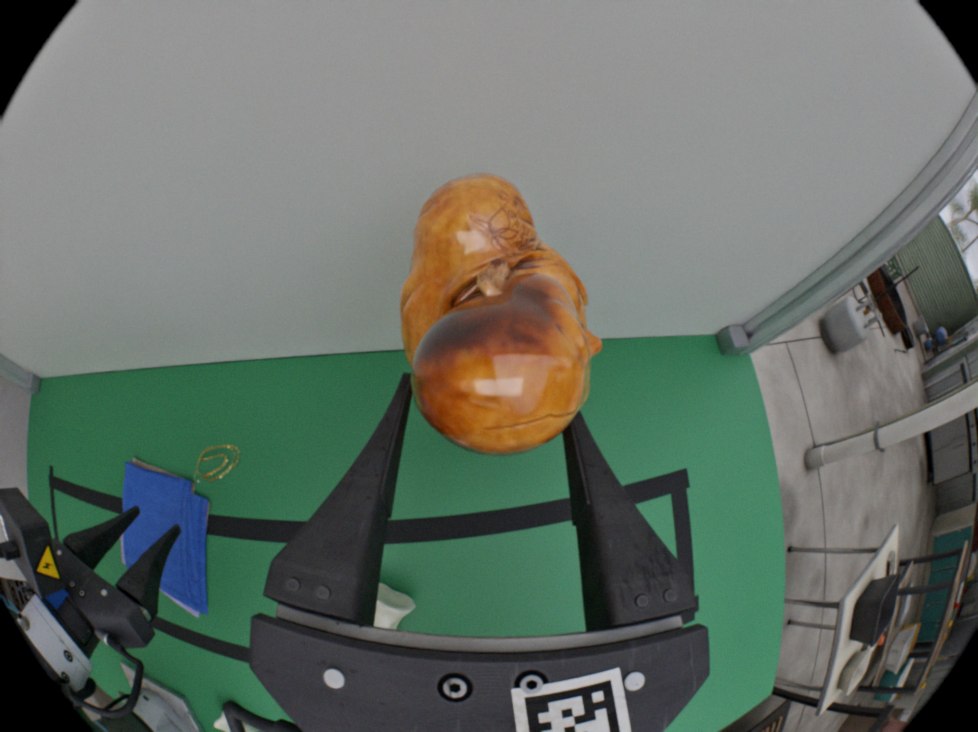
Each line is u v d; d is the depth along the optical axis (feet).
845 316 4.453
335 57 0.338
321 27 0.281
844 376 4.966
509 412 0.275
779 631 1.041
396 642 0.240
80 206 0.297
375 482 0.355
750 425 1.474
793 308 1.207
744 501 1.319
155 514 0.870
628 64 0.398
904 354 6.336
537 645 0.250
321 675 0.168
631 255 0.936
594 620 0.284
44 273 0.336
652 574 0.283
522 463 1.273
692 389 1.494
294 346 1.205
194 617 0.767
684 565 1.181
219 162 0.435
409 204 0.675
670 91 0.440
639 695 0.172
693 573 1.169
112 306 0.656
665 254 0.939
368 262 0.834
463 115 0.492
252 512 1.034
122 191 0.357
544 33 0.353
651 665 0.194
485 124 0.515
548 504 1.226
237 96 0.332
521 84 0.443
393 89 0.420
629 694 0.174
